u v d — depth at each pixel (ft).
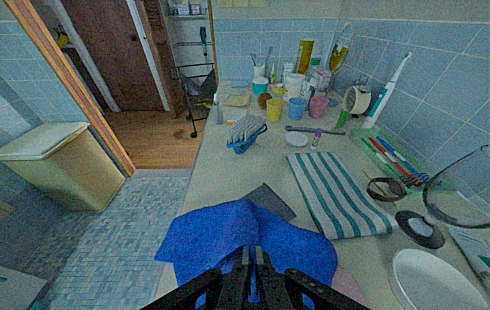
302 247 0.835
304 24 2.637
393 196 1.172
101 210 4.086
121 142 6.416
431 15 1.337
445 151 1.244
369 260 0.870
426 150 1.372
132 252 3.437
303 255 0.811
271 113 1.928
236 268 0.386
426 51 1.362
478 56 1.065
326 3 2.487
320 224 0.946
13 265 3.214
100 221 3.959
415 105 1.455
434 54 1.306
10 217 3.182
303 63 2.771
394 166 1.385
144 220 3.970
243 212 0.831
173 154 5.840
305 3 2.484
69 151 3.329
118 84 7.604
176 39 9.007
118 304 2.820
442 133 1.261
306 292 0.315
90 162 3.784
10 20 2.571
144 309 0.270
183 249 0.866
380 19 1.823
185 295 0.300
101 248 3.500
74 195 3.624
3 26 2.606
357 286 0.753
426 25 1.360
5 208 3.090
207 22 8.586
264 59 2.959
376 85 1.874
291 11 2.542
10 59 2.911
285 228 0.907
